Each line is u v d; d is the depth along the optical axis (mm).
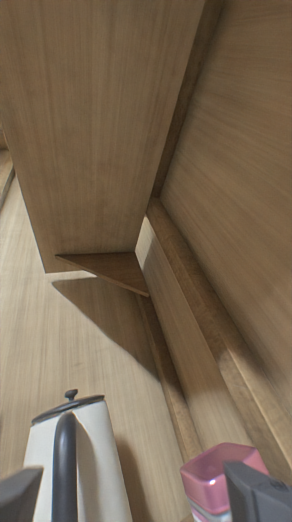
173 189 438
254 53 231
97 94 290
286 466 189
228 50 268
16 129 294
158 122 346
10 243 674
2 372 424
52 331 510
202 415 384
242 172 258
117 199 449
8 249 654
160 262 532
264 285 238
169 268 482
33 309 537
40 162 339
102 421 271
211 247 327
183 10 250
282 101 205
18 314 517
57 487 167
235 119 264
